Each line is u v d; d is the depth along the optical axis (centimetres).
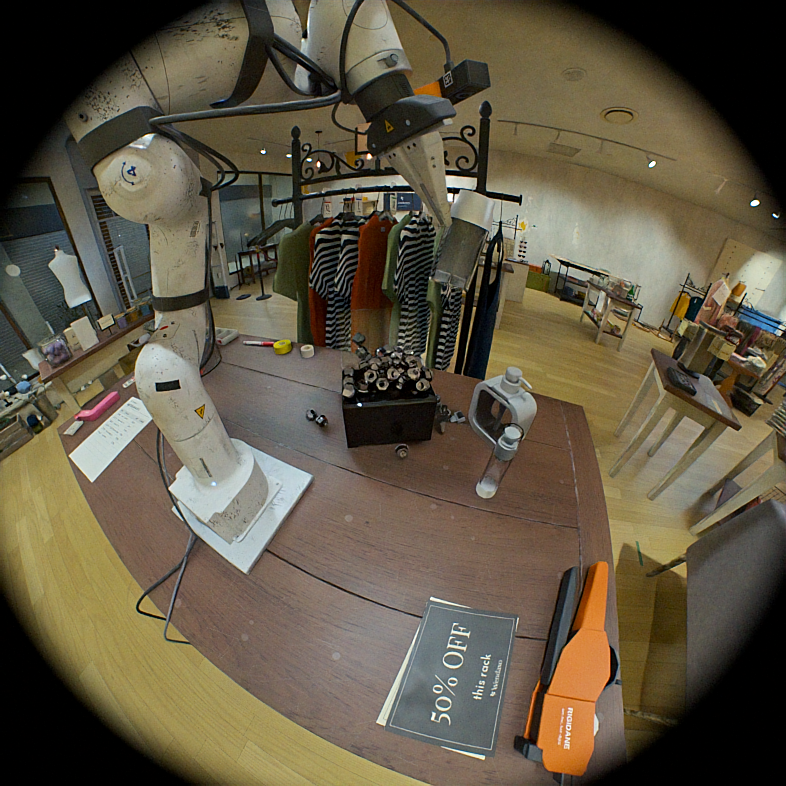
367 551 33.4
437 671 19.6
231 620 22.5
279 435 50.7
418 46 114.7
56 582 54.4
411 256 76.0
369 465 45.9
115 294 247.1
